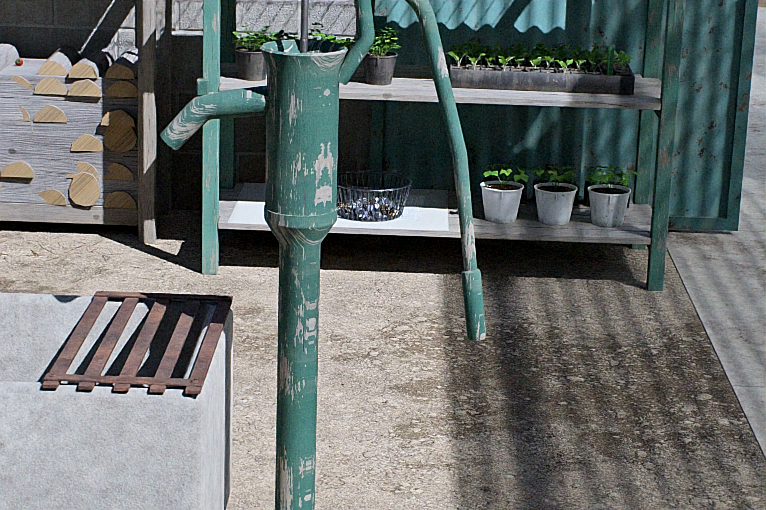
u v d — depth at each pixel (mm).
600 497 3859
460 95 5201
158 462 2811
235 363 4604
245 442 4093
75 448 2808
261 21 5886
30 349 3247
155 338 3237
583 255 5683
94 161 5642
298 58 2817
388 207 5455
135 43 5914
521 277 5427
